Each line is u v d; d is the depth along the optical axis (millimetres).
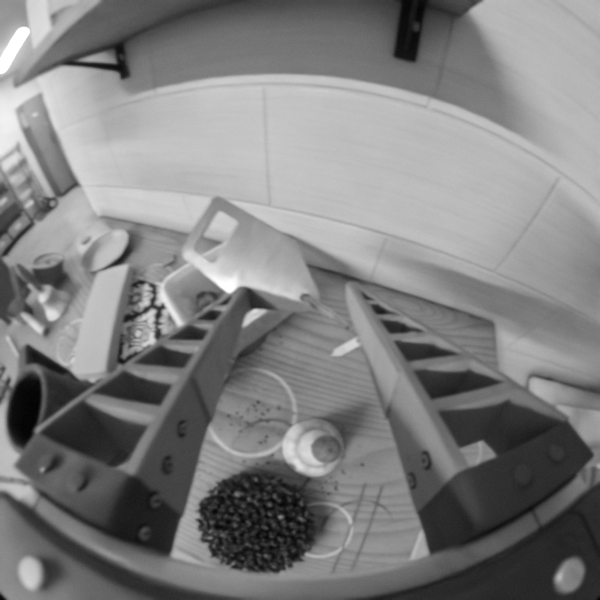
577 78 72
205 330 87
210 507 210
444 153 235
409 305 430
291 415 316
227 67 221
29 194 2074
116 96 269
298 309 125
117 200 518
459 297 408
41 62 78
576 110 101
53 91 243
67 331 362
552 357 417
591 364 361
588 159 129
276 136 294
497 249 300
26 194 2017
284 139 295
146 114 298
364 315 92
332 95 228
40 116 1486
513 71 119
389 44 158
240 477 238
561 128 130
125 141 354
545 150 163
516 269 308
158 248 502
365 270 446
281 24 165
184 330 83
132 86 253
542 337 386
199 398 61
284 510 225
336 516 231
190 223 503
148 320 391
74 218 2122
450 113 194
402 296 442
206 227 137
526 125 156
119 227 554
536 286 309
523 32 75
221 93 255
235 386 337
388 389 63
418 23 123
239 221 132
